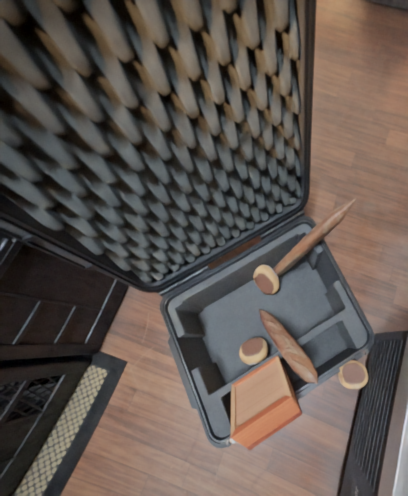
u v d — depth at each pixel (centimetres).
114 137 23.7
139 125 23.7
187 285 44.7
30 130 21.3
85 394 55.1
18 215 24.9
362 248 61.4
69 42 18.5
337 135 67.8
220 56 22.3
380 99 69.5
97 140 22.7
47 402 50.7
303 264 57.1
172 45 21.3
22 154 22.2
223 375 52.5
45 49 19.1
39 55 19.0
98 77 20.9
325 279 53.7
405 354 36.8
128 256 34.0
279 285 56.2
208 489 51.5
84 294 50.0
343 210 36.0
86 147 23.5
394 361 40.4
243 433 31.3
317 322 54.4
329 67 71.7
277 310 55.1
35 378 46.7
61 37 18.3
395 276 59.8
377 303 58.6
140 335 57.9
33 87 19.7
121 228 31.1
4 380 42.7
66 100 21.1
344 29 73.6
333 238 62.0
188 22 20.3
